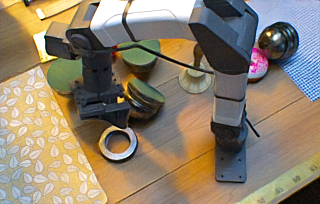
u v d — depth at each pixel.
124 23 0.607
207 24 0.529
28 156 0.915
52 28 0.723
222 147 0.905
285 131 0.945
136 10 0.601
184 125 0.953
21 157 0.914
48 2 1.138
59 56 0.747
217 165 0.894
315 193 1.758
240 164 0.895
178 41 1.071
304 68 1.029
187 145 0.929
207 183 0.885
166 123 0.955
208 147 0.926
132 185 0.883
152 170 0.900
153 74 1.021
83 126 0.952
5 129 0.948
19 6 1.131
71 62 0.929
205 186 0.882
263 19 1.105
